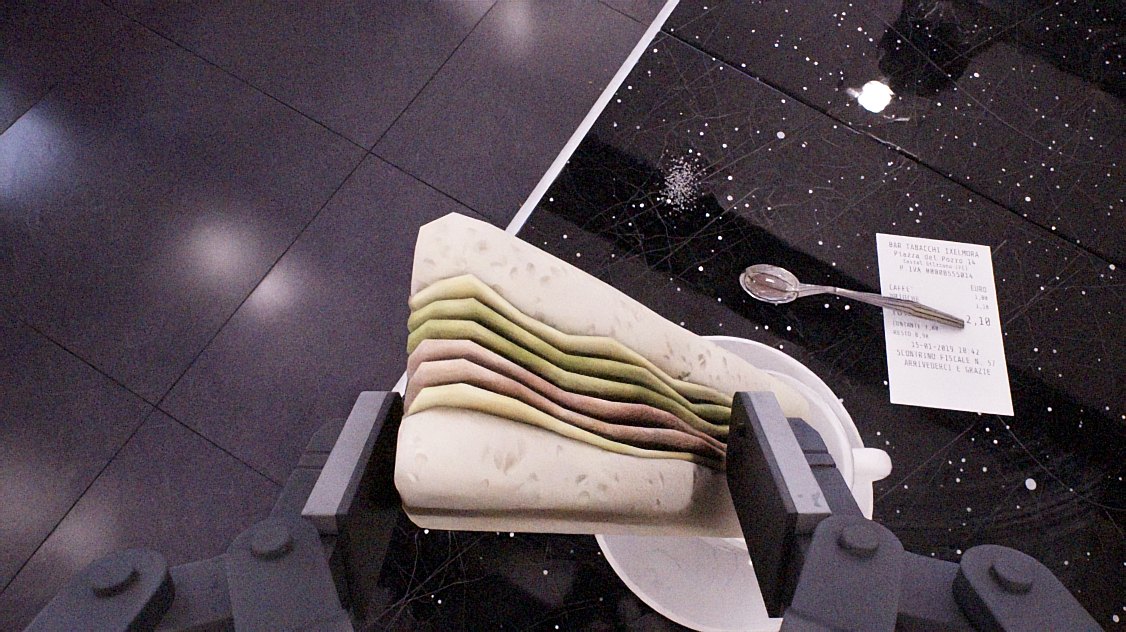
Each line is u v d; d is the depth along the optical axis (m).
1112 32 0.407
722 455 0.146
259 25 1.481
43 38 1.420
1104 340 0.332
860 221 0.343
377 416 0.127
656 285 0.320
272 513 0.110
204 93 1.409
